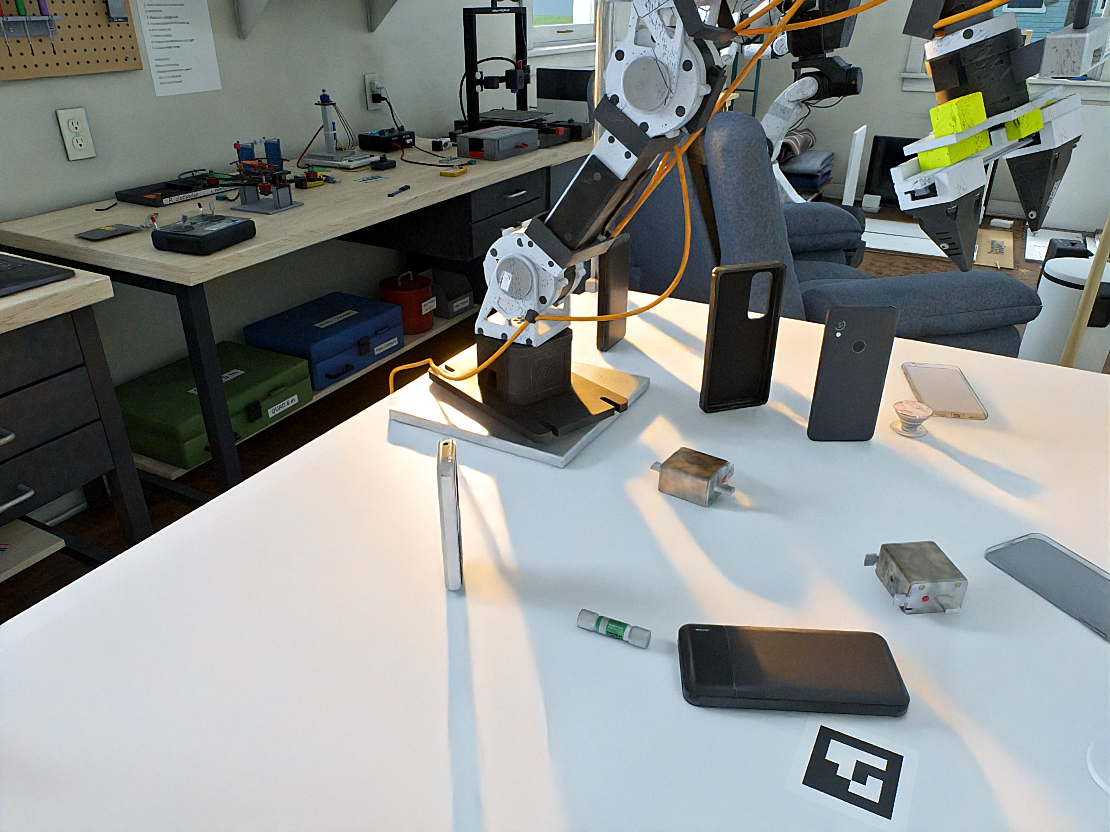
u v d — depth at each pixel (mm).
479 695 538
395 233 2561
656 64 656
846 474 788
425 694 538
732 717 522
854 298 1751
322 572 651
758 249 1614
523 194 2632
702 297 1880
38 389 1329
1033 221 645
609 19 1100
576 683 548
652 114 685
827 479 780
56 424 1370
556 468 796
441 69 3112
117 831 449
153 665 561
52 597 628
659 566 660
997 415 900
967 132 555
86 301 1336
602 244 813
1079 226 4796
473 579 644
